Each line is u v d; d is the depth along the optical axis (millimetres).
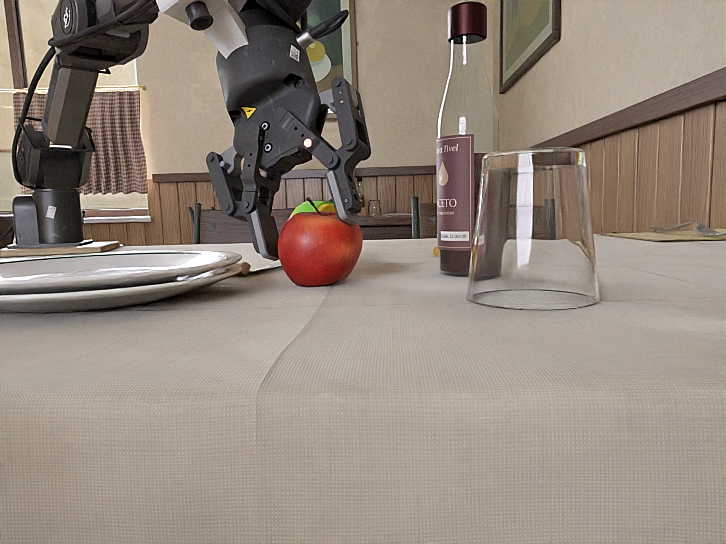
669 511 184
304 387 192
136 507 191
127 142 3350
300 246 407
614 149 1537
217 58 456
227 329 287
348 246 416
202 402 189
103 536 193
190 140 3365
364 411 186
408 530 186
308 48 3261
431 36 3236
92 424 190
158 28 3296
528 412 184
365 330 275
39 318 334
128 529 192
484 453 185
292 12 453
